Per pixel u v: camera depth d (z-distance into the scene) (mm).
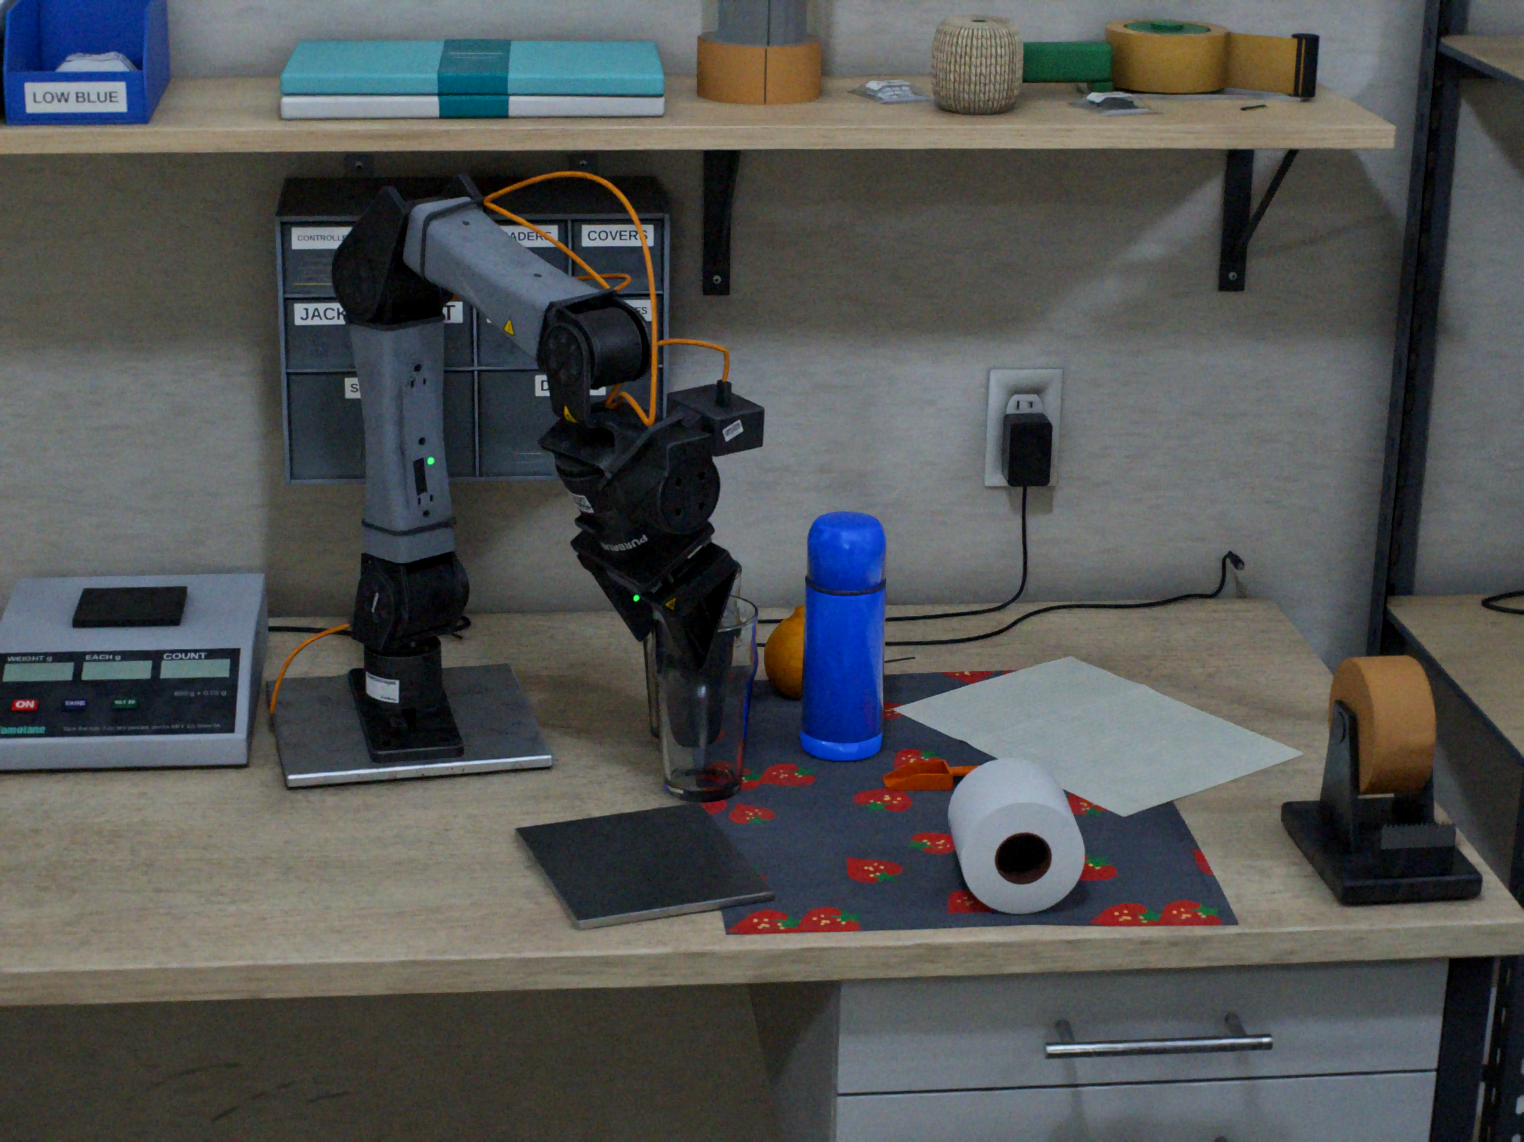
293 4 2436
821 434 2616
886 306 2582
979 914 2045
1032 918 2040
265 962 1958
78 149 2212
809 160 2529
